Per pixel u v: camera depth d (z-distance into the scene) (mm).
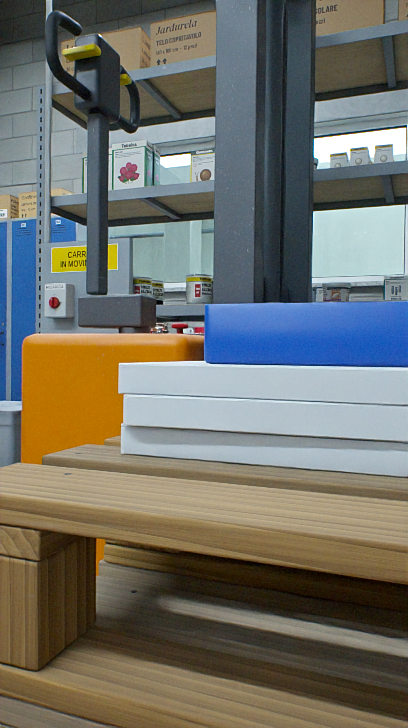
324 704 365
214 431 529
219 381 524
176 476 501
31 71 4731
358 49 2000
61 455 555
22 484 433
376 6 1925
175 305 2128
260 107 1177
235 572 604
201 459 534
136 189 2180
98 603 556
